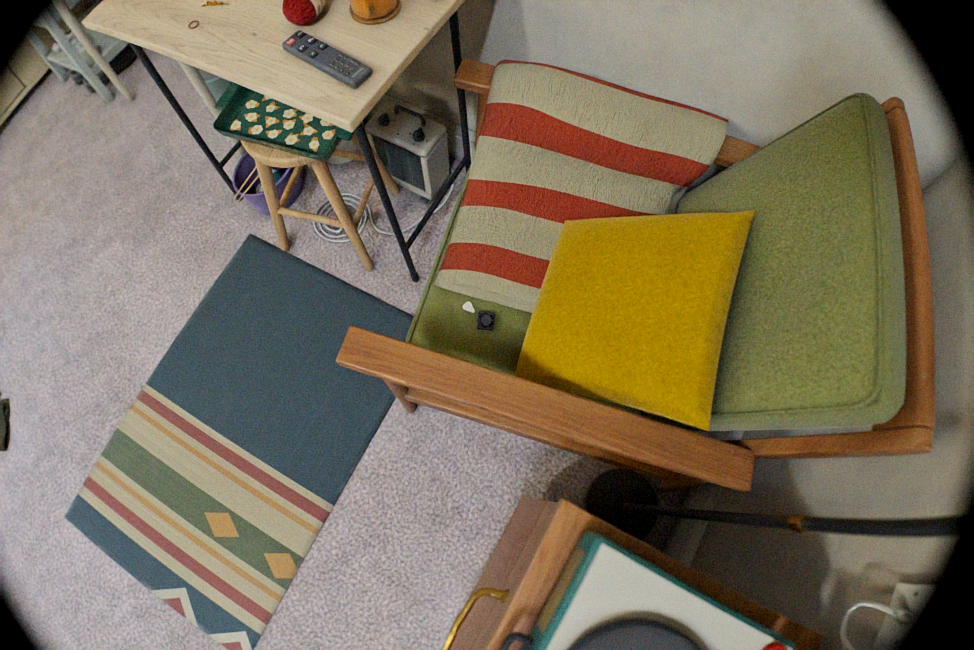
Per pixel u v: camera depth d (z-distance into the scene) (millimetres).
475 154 949
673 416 662
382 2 714
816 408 520
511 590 606
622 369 696
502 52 1073
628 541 568
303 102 691
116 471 1207
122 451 1225
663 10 792
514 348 899
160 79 978
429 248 1416
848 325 506
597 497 1168
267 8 766
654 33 842
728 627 463
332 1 767
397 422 1252
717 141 821
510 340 904
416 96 1374
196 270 1402
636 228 771
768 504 847
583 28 912
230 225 1451
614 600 476
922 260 512
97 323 1351
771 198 683
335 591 1120
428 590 1121
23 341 1335
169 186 1505
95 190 1510
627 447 686
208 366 1301
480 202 978
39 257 1431
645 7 805
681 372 646
